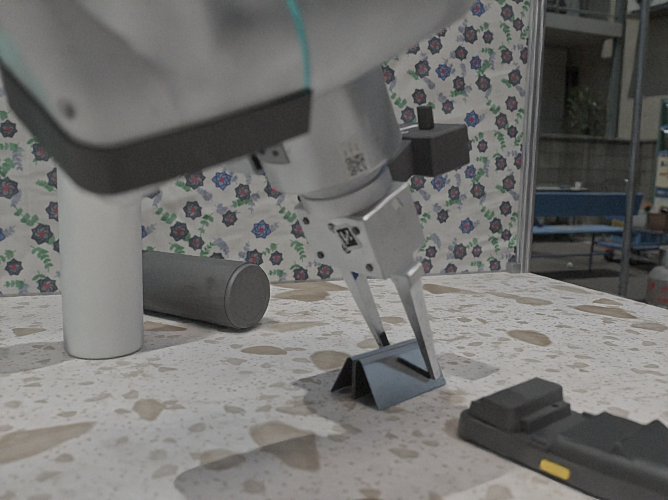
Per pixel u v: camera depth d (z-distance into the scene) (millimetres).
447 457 391
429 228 1021
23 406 453
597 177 8602
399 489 351
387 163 457
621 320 757
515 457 383
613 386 525
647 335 691
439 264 1037
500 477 367
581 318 764
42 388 490
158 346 609
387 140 395
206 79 220
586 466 350
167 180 230
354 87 368
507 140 1054
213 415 448
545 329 708
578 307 824
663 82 8854
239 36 222
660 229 5561
